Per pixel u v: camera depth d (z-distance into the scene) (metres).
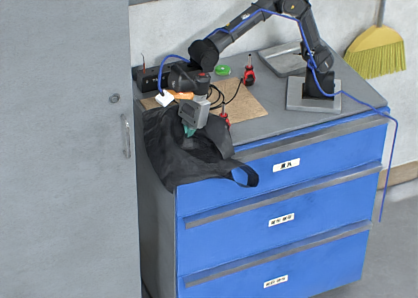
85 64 2.206
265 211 2.735
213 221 2.661
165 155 2.484
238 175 2.593
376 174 2.860
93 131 2.338
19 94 2.175
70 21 2.118
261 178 2.642
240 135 2.567
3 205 2.353
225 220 2.681
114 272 2.681
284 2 2.387
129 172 2.474
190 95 2.417
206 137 2.542
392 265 3.311
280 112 2.660
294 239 2.874
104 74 2.248
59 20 2.104
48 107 2.234
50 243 2.503
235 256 2.798
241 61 2.883
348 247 3.023
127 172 2.471
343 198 2.859
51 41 2.128
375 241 3.412
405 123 3.497
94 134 2.345
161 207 2.710
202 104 2.431
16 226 2.414
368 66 3.144
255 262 2.813
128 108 2.343
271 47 2.954
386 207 3.569
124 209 2.548
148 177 2.764
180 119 2.545
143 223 2.963
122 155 2.428
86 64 2.208
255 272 2.887
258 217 2.737
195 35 2.817
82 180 2.419
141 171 2.824
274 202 2.685
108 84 2.271
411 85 3.383
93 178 2.431
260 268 2.886
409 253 3.363
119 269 2.683
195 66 2.407
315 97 2.688
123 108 2.336
